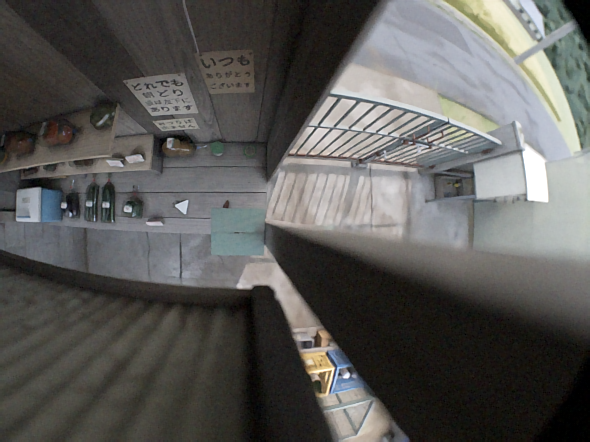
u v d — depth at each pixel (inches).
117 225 44.41
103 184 44.93
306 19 11.79
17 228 38.27
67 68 15.17
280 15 12.58
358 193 73.26
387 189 73.38
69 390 3.08
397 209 72.96
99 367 4.67
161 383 4.64
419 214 72.83
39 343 4.67
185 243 72.34
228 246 23.76
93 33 11.78
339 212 72.89
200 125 36.08
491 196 38.11
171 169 45.08
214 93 25.53
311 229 10.93
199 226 44.43
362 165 72.05
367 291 3.27
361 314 3.33
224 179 44.96
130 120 31.61
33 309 6.64
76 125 24.83
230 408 4.00
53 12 7.51
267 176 44.26
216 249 23.74
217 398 4.52
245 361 6.23
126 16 11.09
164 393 4.31
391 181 73.55
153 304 10.60
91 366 4.50
